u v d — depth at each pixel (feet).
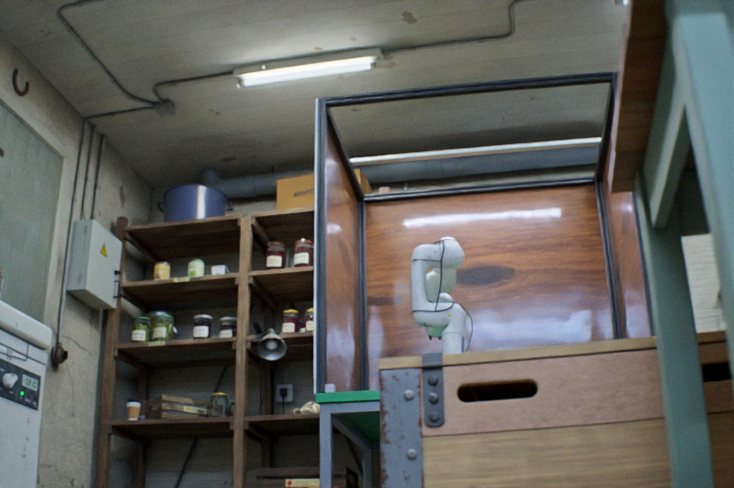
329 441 8.654
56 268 12.016
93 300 12.710
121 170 14.520
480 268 12.077
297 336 12.491
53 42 11.389
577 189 12.281
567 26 11.349
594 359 4.842
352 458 13.136
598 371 4.812
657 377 4.725
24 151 11.494
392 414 4.957
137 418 12.769
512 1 10.851
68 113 12.818
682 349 3.927
